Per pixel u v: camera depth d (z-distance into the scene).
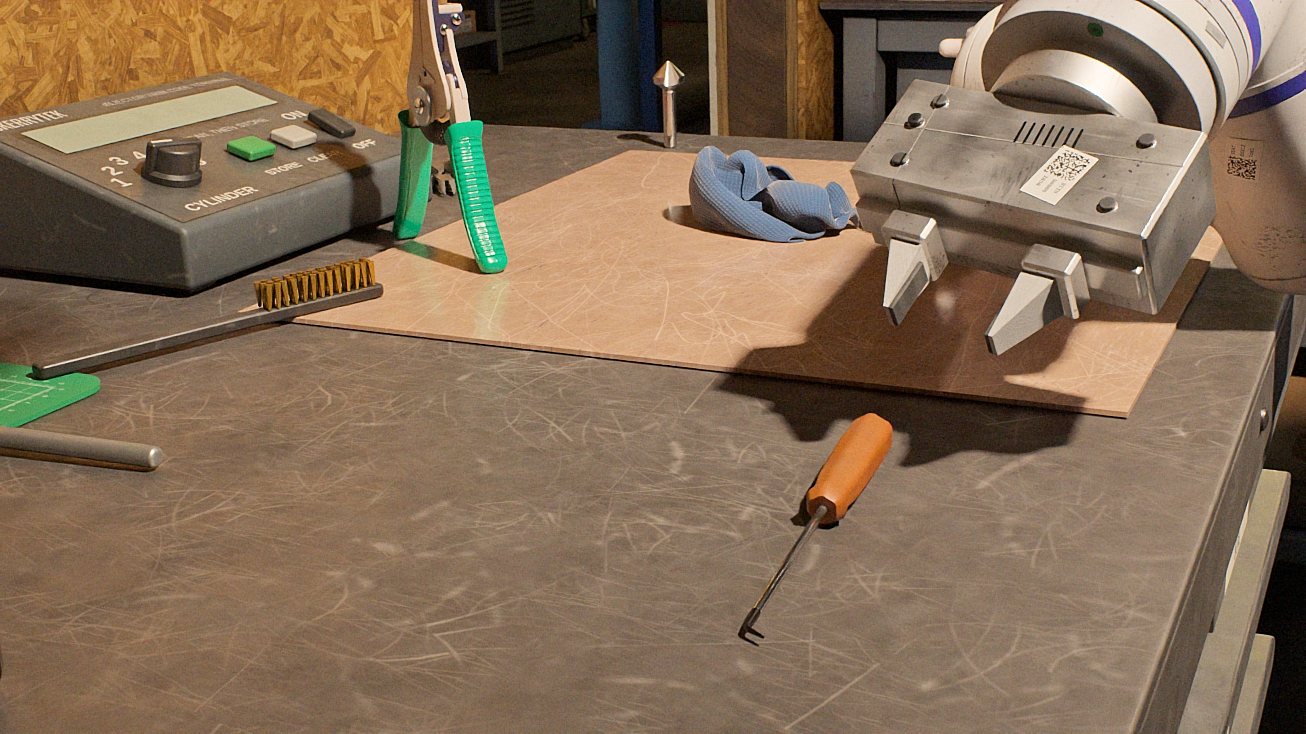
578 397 0.709
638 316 0.813
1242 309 0.800
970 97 0.635
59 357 0.757
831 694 0.457
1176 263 0.593
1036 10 0.619
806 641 0.488
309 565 0.552
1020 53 0.643
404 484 0.619
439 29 0.910
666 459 0.634
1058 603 0.506
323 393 0.726
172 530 0.585
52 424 0.699
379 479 0.625
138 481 0.632
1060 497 0.585
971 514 0.573
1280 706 2.151
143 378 0.757
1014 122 0.618
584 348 0.765
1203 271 0.856
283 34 1.244
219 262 0.901
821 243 0.944
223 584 0.540
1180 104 0.614
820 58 2.344
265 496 0.613
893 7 2.259
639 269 0.902
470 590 0.529
